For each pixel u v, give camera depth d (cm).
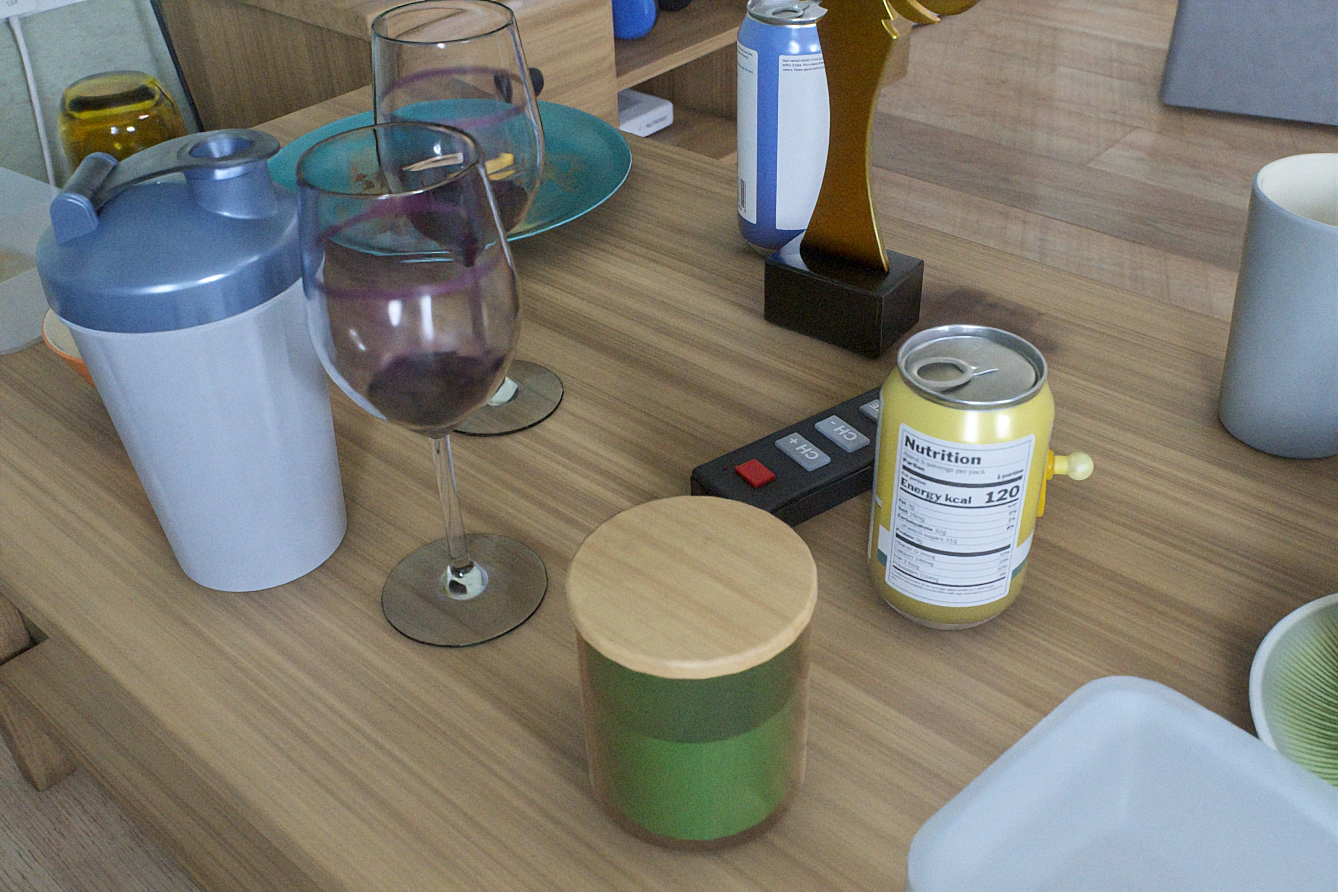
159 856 94.4
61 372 69.4
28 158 137.1
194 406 47.7
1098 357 67.7
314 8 118.7
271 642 51.9
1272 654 47.5
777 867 42.5
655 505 43.1
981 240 171.6
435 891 42.1
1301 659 47.8
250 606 53.7
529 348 70.1
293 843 44.2
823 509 57.5
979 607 49.7
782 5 71.7
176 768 82.1
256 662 51.0
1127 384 65.5
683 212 83.6
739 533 41.8
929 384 45.6
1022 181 186.6
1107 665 49.5
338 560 55.9
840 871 42.3
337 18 117.0
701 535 41.7
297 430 51.1
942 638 51.0
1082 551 55.0
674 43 156.7
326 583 54.7
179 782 81.2
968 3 56.9
